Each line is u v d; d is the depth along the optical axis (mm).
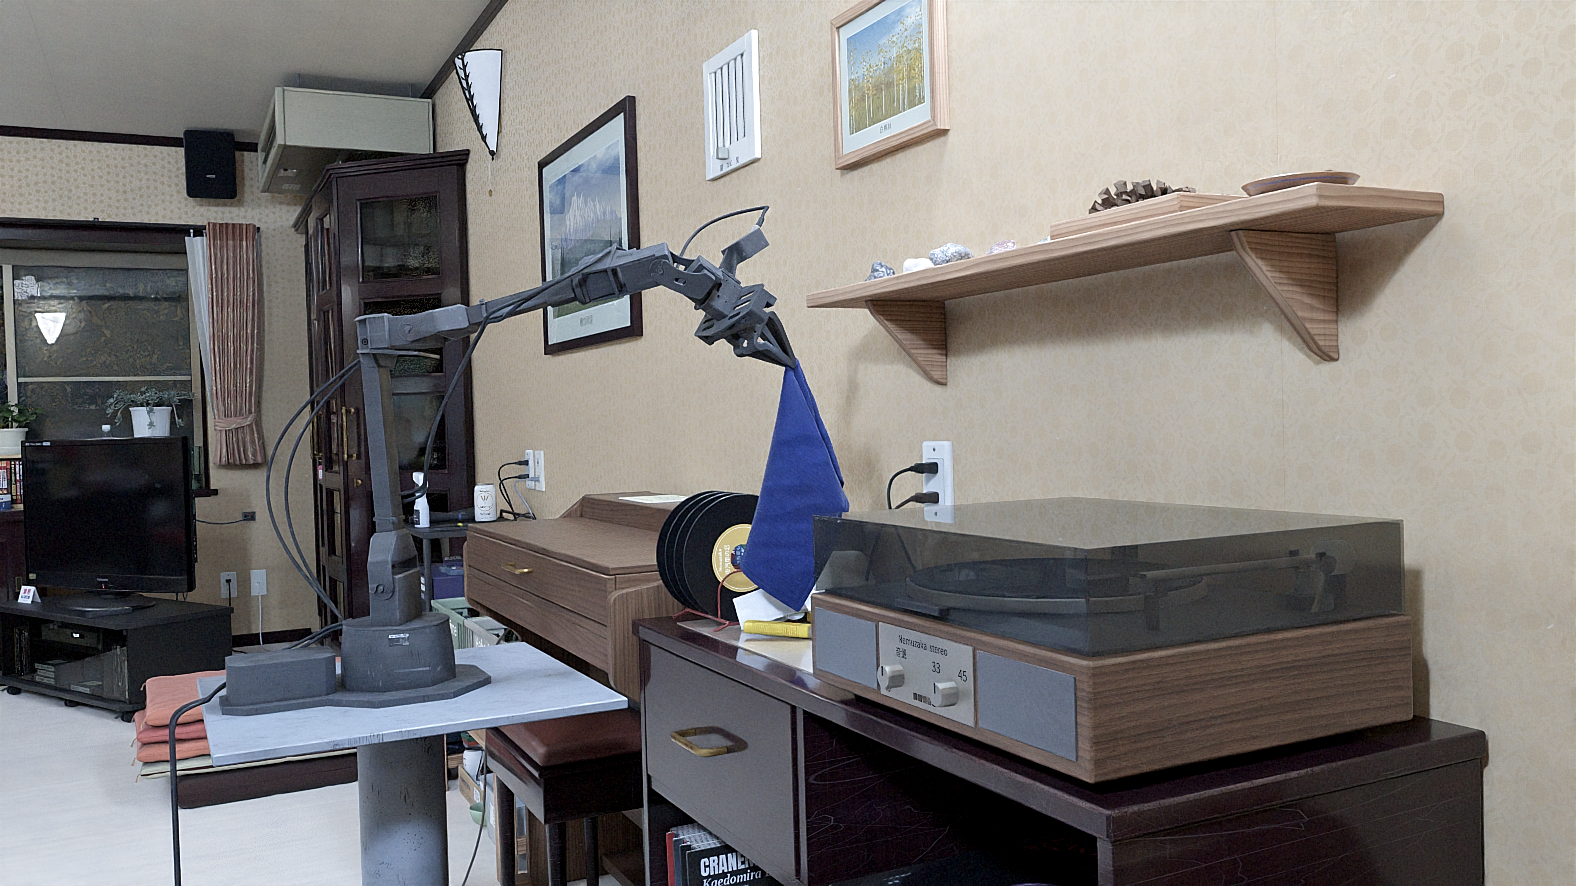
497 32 4018
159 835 3141
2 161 5431
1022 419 1614
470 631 3058
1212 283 1313
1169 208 1166
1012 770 963
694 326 2606
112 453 4735
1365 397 1150
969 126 1696
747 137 2306
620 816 2792
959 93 1715
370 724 1313
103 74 4696
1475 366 1052
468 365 4520
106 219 5611
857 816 1332
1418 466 1103
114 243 5638
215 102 5139
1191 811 891
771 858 1375
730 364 2446
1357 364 1156
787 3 2171
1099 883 881
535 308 1488
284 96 4682
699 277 1463
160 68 4640
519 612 2246
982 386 1691
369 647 1432
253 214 5885
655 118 2767
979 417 1700
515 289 3927
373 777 1451
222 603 5835
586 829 2616
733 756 1460
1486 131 1036
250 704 1381
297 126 4702
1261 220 1070
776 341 1541
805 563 1522
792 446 1530
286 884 2776
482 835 3070
